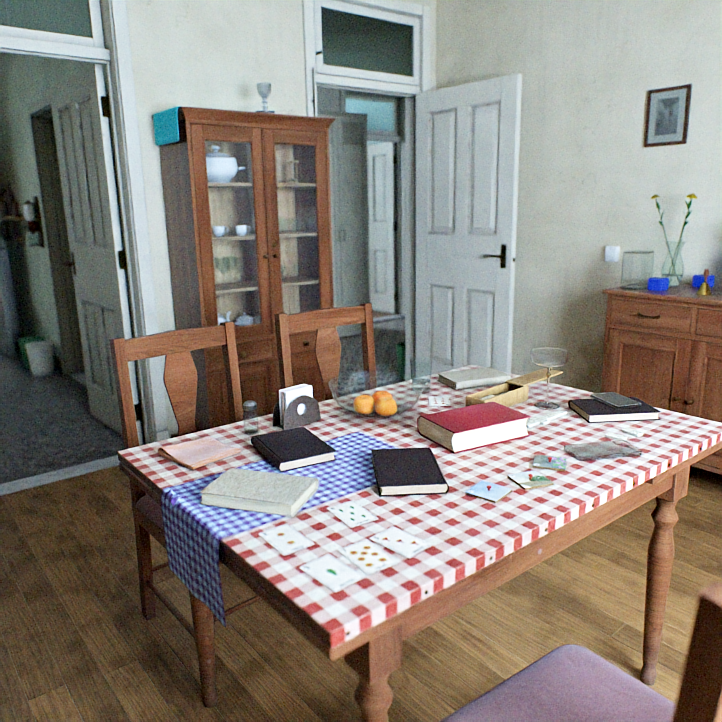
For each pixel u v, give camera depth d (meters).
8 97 5.458
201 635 1.707
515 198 3.814
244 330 3.394
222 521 1.215
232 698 1.803
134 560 2.522
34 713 1.764
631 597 2.223
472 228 4.098
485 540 1.132
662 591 1.735
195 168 3.075
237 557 1.108
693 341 2.838
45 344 5.506
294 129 3.368
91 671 1.920
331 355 2.487
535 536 1.177
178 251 3.318
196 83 3.367
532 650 1.971
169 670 1.917
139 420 3.661
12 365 5.772
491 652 1.966
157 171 3.321
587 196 3.634
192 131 3.034
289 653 1.980
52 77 4.370
